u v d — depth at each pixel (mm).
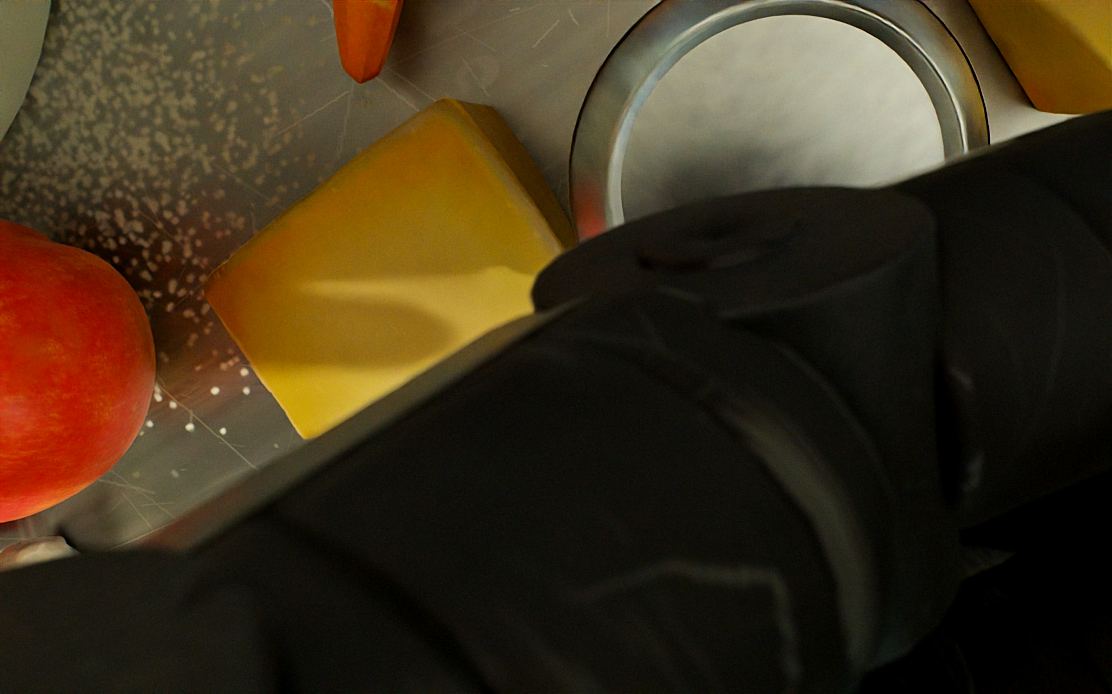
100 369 217
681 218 51
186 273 262
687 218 51
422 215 202
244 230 256
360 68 216
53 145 256
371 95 241
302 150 247
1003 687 53
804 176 126
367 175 202
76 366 211
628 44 128
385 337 231
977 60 220
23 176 260
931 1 218
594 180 129
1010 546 62
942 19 219
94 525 290
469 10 232
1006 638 55
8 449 205
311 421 264
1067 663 54
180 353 269
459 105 183
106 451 229
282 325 248
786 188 52
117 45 246
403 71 238
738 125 125
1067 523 60
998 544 63
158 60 246
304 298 237
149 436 278
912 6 122
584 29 229
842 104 122
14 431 203
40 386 205
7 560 268
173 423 276
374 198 205
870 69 121
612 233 52
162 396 274
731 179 127
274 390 265
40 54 247
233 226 256
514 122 238
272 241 230
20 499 218
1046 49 195
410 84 239
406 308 222
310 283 232
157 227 259
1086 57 182
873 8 116
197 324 266
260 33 240
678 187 128
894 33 116
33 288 209
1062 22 182
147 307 266
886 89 121
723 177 127
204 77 245
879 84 121
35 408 205
